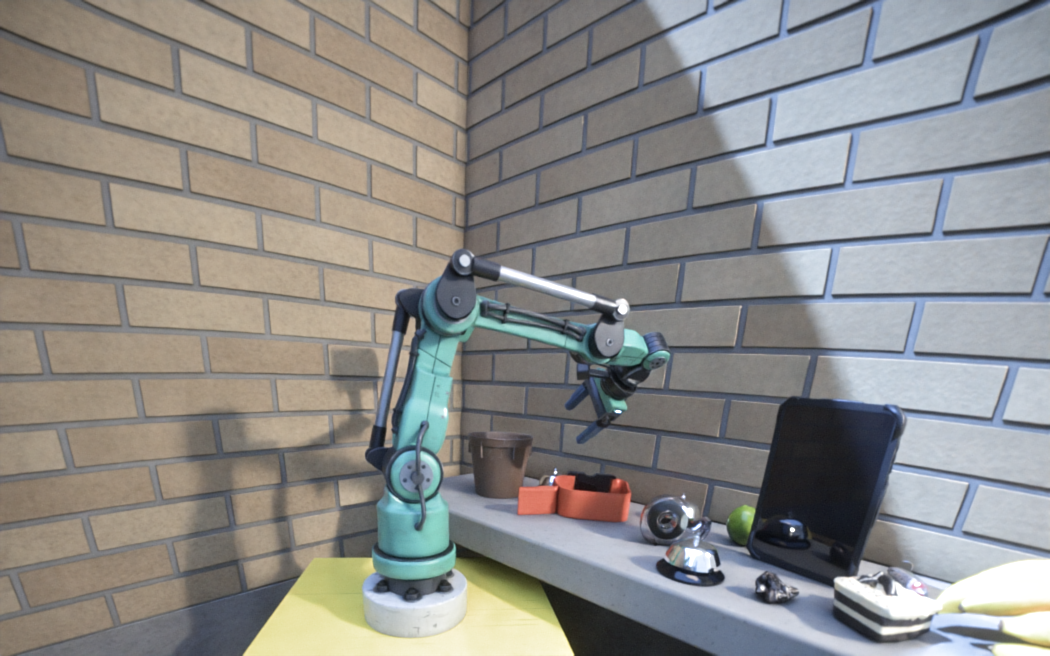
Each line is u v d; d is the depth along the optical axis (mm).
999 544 488
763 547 573
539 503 737
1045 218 391
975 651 372
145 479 713
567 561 582
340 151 774
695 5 564
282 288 780
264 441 840
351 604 612
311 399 883
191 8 554
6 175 486
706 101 595
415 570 523
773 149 555
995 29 380
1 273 515
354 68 736
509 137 860
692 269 680
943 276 467
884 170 478
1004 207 411
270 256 751
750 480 696
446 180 943
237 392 780
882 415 433
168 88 570
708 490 753
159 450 717
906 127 451
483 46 843
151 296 645
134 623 758
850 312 547
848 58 467
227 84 617
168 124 585
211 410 758
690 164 640
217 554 834
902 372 522
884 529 576
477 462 821
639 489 847
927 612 376
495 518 712
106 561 703
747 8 522
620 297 780
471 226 998
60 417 607
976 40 391
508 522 695
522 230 896
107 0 494
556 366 919
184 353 702
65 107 503
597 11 664
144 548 741
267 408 826
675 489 794
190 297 683
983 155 411
